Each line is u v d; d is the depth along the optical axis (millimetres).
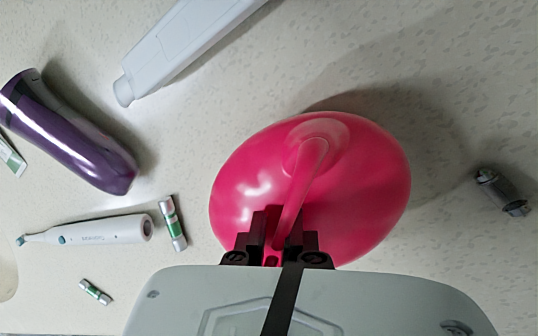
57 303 519
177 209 273
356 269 211
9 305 667
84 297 454
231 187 180
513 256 162
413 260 189
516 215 149
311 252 129
